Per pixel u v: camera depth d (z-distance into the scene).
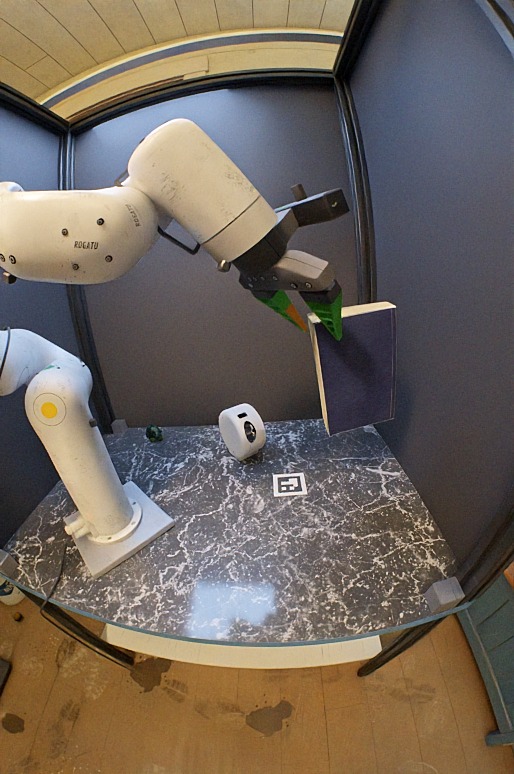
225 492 0.522
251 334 0.691
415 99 0.201
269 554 0.373
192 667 0.579
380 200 0.456
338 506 0.453
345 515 0.429
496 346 0.233
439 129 0.196
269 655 0.493
